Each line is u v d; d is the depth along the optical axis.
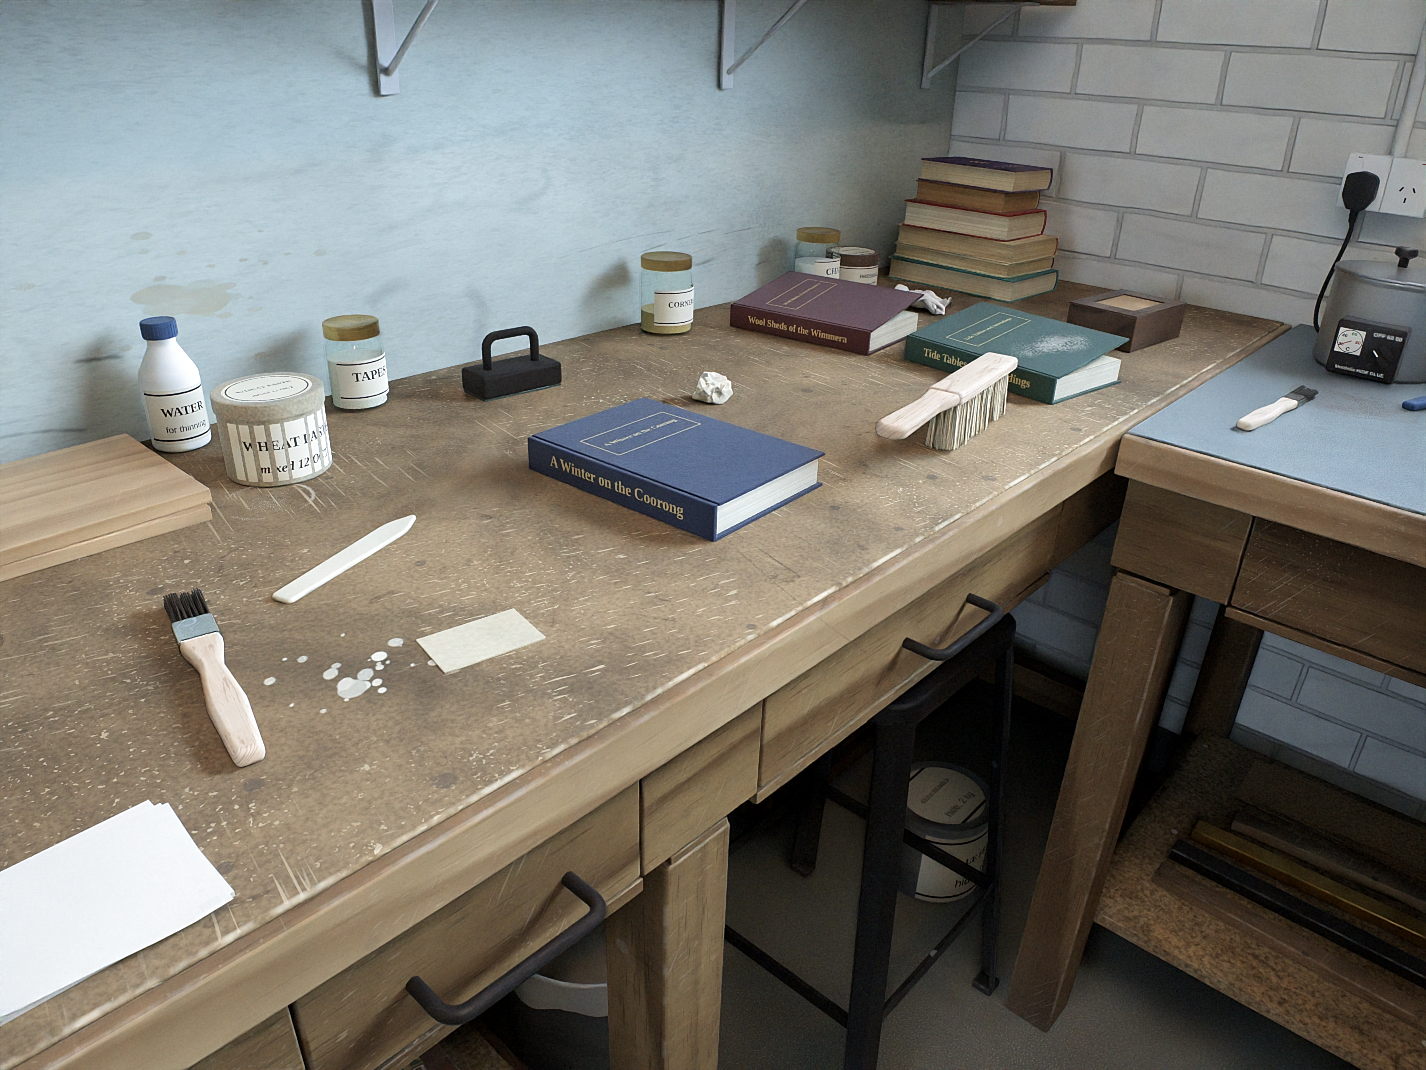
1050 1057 1.353
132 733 0.536
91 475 0.792
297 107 0.937
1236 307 1.563
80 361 0.868
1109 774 1.184
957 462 0.931
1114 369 1.163
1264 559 0.979
